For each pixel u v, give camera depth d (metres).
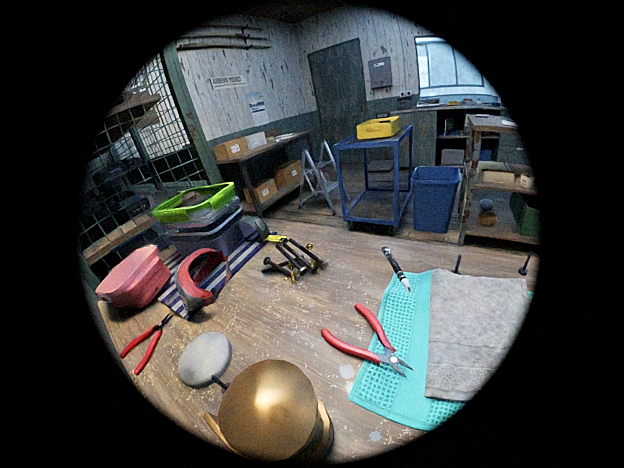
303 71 3.569
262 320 0.343
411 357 0.241
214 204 0.465
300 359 0.274
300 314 0.338
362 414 0.203
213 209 0.466
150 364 0.298
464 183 1.751
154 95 0.625
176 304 0.410
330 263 0.430
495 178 1.240
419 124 2.610
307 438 0.122
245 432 0.119
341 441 0.183
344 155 4.104
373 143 1.447
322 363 0.263
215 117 2.362
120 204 0.700
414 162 2.920
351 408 0.210
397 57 2.720
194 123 0.739
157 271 0.454
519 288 0.253
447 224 1.658
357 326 0.299
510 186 1.164
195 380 0.255
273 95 3.074
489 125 1.036
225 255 0.524
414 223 1.824
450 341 0.229
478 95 3.204
